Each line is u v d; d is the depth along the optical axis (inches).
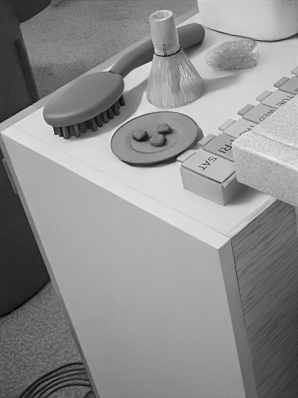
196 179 27.05
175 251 26.16
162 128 29.26
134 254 28.86
